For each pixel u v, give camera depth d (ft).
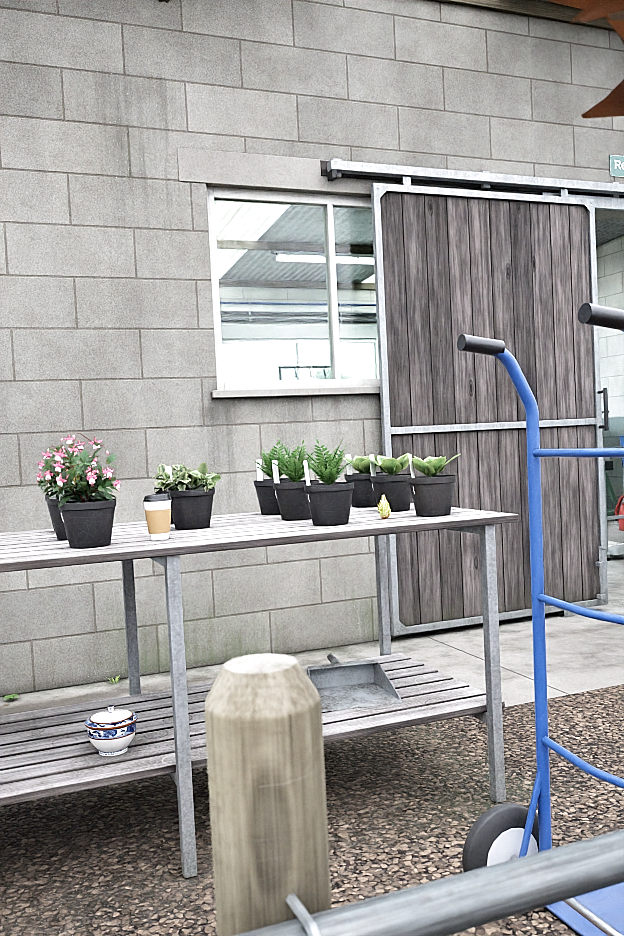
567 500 14.083
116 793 7.753
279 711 1.384
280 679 1.414
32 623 11.133
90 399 11.347
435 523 6.791
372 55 12.780
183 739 6.126
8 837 6.971
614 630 12.948
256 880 1.387
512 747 8.396
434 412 13.104
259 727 1.376
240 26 12.006
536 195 13.665
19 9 10.907
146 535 6.860
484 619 7.141
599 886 1.517
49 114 11.073
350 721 6.965
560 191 13.895
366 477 8.439
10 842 6.879
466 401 13.314
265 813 1.383
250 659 1.503
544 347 13.844
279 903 1.391
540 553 5.440
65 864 6.467
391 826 6.827
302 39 12.357
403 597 12.973
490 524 6.992
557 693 10.019
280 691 1.403
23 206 10.978
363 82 12.735
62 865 6.453
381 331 12.684
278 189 12.341
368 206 12.978
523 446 13.733
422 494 7.225
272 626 12.384
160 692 8.057
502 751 7.156
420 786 7.575
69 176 11.183
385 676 7.727
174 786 7.847
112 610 11.517
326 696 7.641
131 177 11.484
